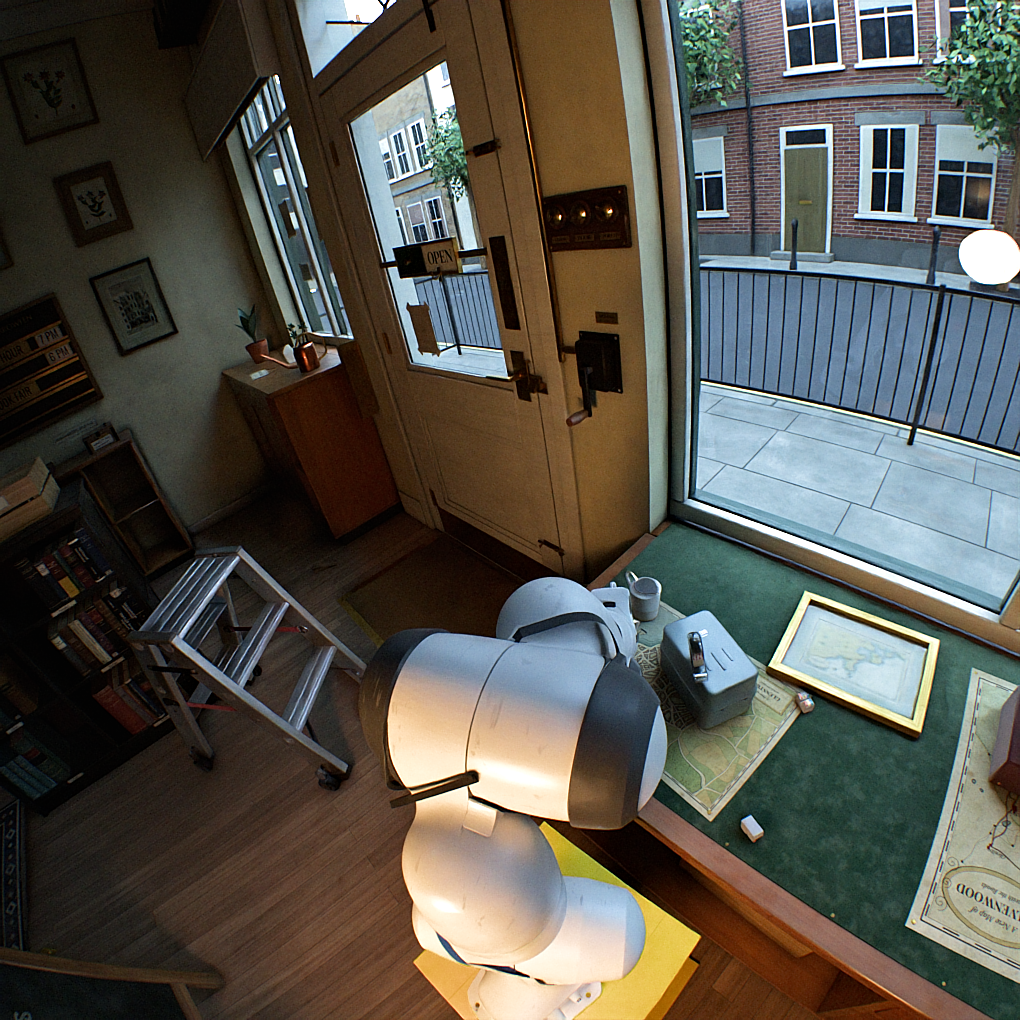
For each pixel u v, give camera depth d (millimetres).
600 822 245
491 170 1168
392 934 1108
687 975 893
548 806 253
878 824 634
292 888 1242
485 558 2443
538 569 2074
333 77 1408
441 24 996
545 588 382
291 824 1428
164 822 1456
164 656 1732
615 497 1464
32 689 1436
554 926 312
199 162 2500
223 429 3210
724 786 776
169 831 1425
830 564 1104
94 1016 597
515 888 251
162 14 1744
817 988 737
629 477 1375
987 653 809
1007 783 577
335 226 1886
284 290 2961
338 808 1464
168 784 1596
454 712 277
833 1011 627
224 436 3230
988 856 515
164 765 1674
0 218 1870
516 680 280
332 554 2737
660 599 1193
